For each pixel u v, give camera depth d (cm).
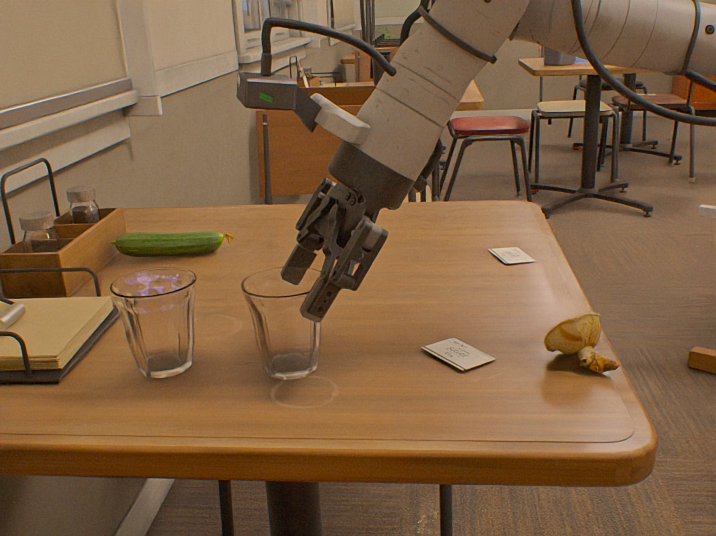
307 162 168.7
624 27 62.0
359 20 653.9
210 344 76.9
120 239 102.4
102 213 108.7
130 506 155.6
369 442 58.6
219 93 223.9
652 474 174.0
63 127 119.1
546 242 103.6
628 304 269.2
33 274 89.8
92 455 59.9
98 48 134.4
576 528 157.6
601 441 57.1
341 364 71.3
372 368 70.2
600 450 56.1
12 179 110.6
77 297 85.1
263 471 58.9
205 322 82.3
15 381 70.1
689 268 301.0
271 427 61.2
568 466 56.1
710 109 623.1
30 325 77.9
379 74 295.1
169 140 181.0
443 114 62.9
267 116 166.8
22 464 60.9
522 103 672.6
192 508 169.7
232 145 238.0
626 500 165.5
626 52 63.5
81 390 68.6
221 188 225.2
